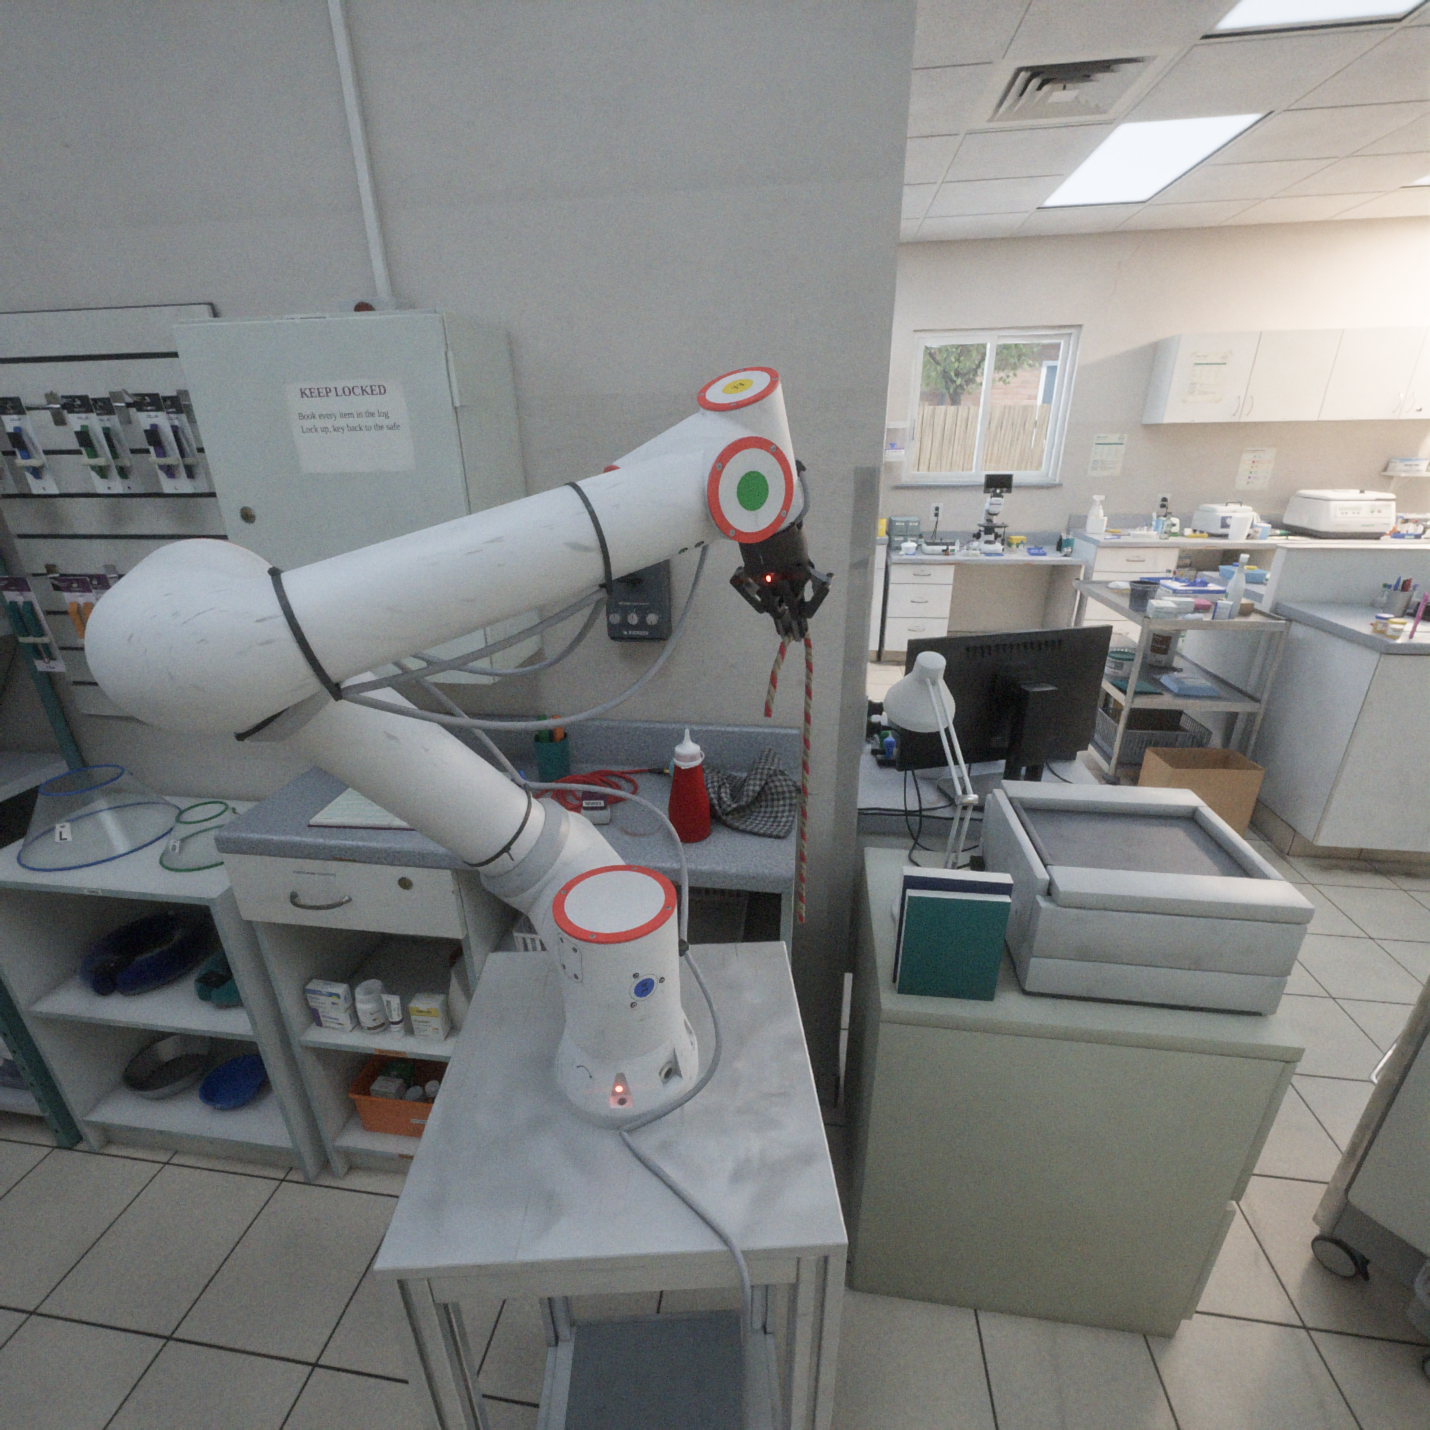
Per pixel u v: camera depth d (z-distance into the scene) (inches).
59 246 47.75
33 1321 51.95
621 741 55.07
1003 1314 51.47
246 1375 48.74
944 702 48.69
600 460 48.01
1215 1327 50.54
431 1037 55.12
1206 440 186.23
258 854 47.64
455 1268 21.95
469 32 40.05
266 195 44.74
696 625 51.50
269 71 42.16
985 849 52.94
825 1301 23.47
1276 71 96.29
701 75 39.28
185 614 15.81
